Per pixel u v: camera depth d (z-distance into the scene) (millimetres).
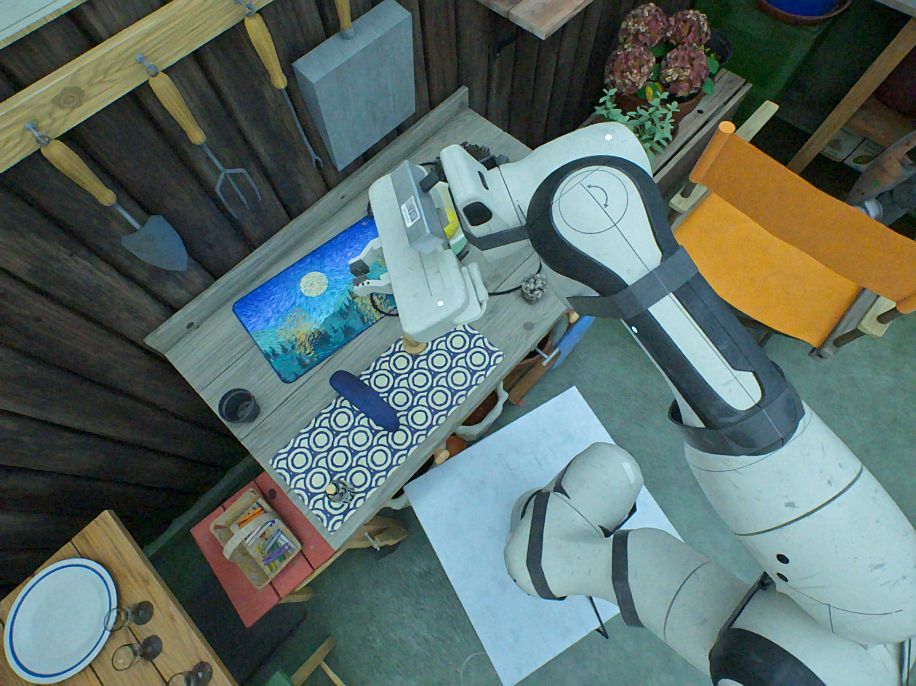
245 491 1175
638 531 596
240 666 1472
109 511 953
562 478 695
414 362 978
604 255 341
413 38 981
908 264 1015
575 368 1803
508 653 931
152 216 749
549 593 636
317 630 1505
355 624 1508
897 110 1745
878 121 1739
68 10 555
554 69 1497
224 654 1485
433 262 486
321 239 1100
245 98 795
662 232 337
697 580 520
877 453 1654
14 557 1103
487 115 1396
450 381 960
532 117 1597
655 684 1425
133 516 1368
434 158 1179
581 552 611
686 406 348
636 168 351
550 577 632
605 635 941
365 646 1484
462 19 1056
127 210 770
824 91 2041
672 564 544
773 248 1529
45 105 586
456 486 1052
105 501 1212
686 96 1497
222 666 852
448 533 1016
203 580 1568
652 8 1428
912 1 1367
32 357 832
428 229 422
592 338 1847
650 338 337
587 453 718
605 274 342
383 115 993
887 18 1742
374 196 535
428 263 488
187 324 998
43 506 1061
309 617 1494
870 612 323
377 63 873
